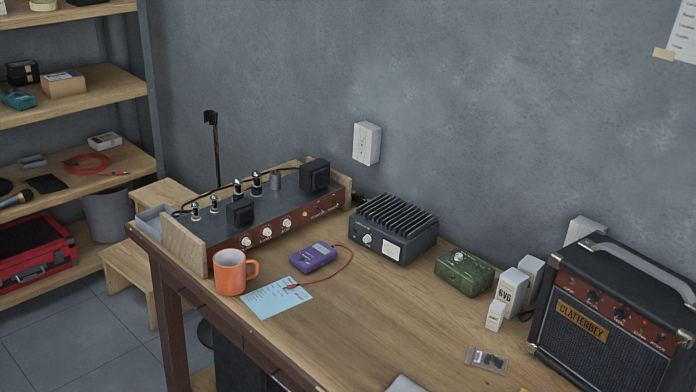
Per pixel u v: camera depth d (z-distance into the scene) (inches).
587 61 51.43
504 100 58.39
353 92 72.71
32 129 103.87
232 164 97.94
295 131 83.28
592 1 49.50
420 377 51.89
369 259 65.95
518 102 57.39
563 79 53.47
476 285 60.51
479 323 58.13
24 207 92.40
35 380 89.12
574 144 54.77
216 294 59.64
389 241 64.34
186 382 82.30
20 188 97.02
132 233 68.33
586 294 48.41
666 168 49.74
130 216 111.25
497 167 61.55
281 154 87.41
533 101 56.24
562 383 52.19
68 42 102.37
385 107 69.80
